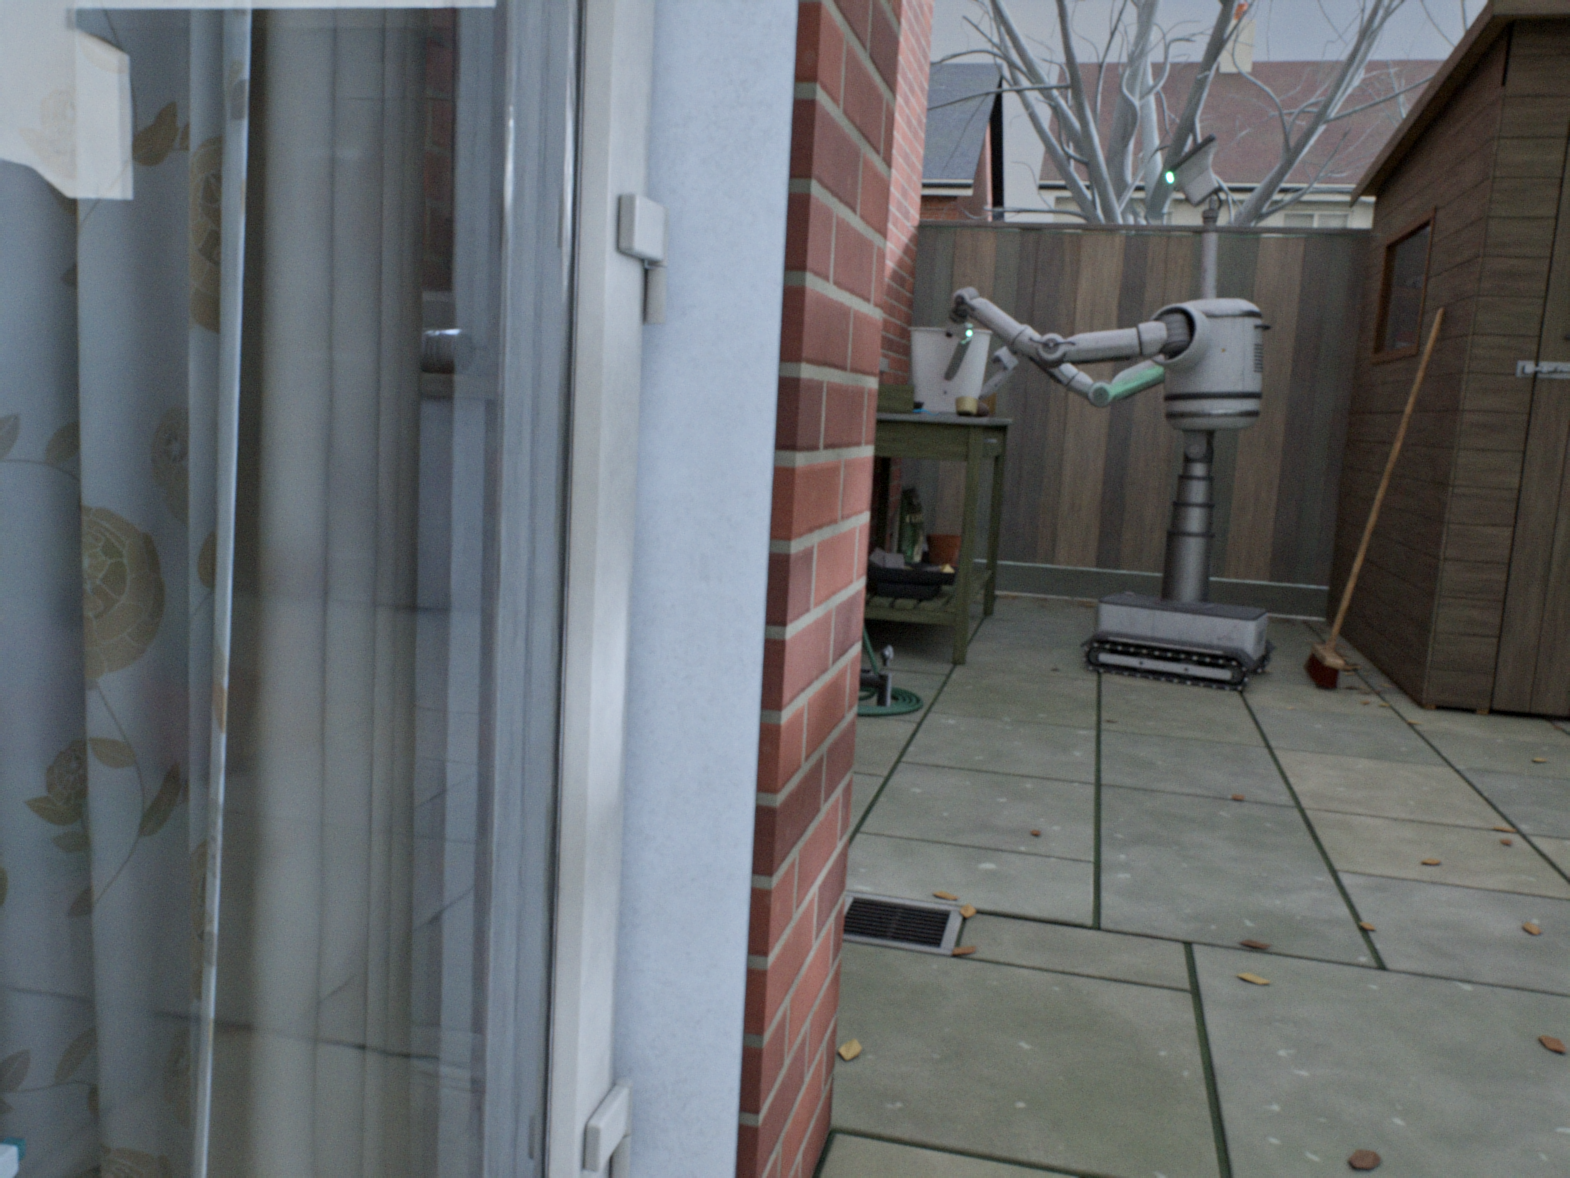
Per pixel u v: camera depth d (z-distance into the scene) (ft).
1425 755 12.274
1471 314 13.761
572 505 3.359
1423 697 14.320
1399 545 15.997
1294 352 20.472
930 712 12.899
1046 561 21.757
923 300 21.667
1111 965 7.143
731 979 3.943
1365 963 7.366
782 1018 4.223
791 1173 4.611
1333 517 20.636
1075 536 21.572
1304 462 20.633
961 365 16.176
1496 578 14.014
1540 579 13.919
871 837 9.035
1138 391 16.435
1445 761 12.167
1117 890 8.283
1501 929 8.008
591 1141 3.708
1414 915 8.155
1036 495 21.632
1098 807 10.101
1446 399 14.422
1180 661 15.069
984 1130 5.427
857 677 5.085
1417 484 15.370
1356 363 19.804
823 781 4.571
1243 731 12.827
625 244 3.369
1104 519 21.433
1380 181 19.023
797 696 4.026
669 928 3.969
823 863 4.708
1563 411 13.678
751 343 3.692
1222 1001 6.771
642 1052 4.040
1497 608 14.047
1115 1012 6.576
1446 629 14.186
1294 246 20.318
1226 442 20.889
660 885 3.958
